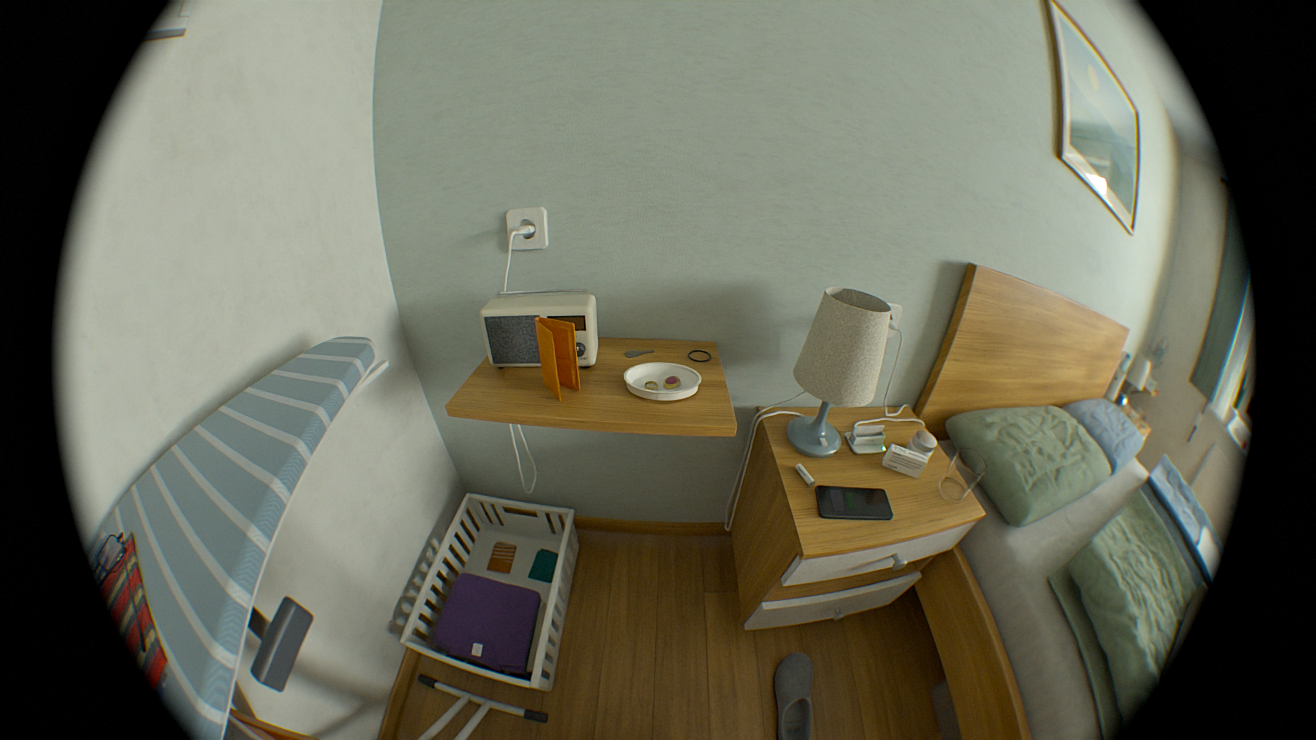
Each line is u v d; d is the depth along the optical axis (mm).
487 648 558
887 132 467
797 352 715
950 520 442
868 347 486
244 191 219
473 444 901
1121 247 399
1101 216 388
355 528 500
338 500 468
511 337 548
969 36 295
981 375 674
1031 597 278
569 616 774
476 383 543
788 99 464
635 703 560
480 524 956
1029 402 721
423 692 467
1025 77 291
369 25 314
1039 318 571
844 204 552
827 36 386
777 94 461
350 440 529
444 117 481
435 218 586
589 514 1034
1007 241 528
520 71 448
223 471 119
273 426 182
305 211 365
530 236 609
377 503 589
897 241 575
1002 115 375
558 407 499
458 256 629
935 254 577
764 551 623
